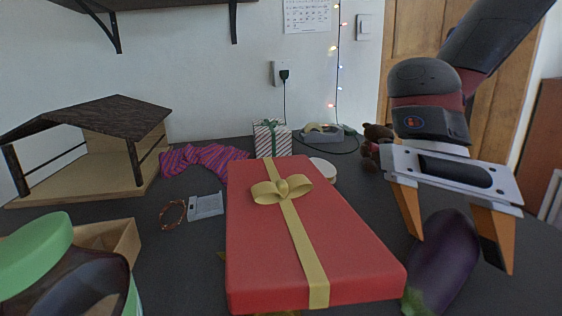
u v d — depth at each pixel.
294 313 0.154
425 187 0.297
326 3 0.559
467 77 0.281
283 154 0.437
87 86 0.550
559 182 0.368
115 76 0.551
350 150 0.448
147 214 0.296
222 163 0.424
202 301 0.175
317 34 0.581
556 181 0.371
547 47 0.674
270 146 0.436
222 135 0.620
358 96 0.638
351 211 0.161
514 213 0.166
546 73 0.698
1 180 0.583
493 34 0.264
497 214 0.173
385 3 0.581
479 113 0.849
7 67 0.518
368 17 0.576
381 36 0.602
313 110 0.632
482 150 0.847
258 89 0.599
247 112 0.612
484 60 0.268
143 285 0.192
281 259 0.126
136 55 0.545
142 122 0.383
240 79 0.588
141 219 0.286
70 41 0.520
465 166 0.190
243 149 0.512
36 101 0.544
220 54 0.567
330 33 0.584
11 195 0.597
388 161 0.239
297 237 0.141
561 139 0.658
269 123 0.489
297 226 0.151
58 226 0.070
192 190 0.351
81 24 0.514
